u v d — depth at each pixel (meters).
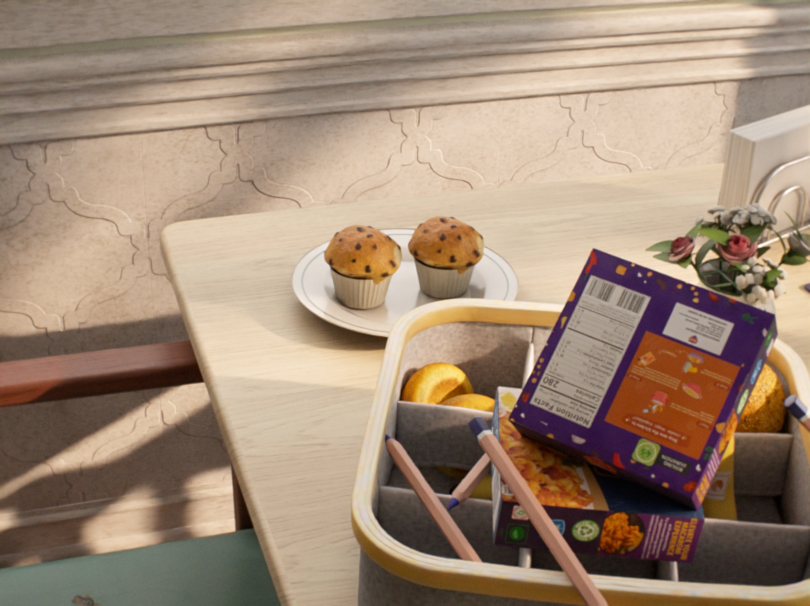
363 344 1.231
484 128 1.930
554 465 0.863
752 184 1.383
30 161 1.746
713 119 2.045
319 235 1.423
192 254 1.377
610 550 0.843
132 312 1.901
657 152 2.042
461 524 0.906
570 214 1.485
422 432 1.002
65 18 1.656
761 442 0.975
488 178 1.973
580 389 0.850
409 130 1.895
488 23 1.840
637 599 0.780
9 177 1.747
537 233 1.441
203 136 1.804
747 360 0.823
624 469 0.822
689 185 1.565
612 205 1.509
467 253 1.265
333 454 1.081
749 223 1.183
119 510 2.050
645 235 1.445
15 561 2.032
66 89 1.709
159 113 1.765
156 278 1.886
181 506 2.085
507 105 1.924
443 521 0.868
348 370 1.192
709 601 0.777
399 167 1.919
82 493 2.024
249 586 1.345
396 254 1.257
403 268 1.350
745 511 1.020
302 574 0.952
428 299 1.296
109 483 2.030
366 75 1.827
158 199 1.829
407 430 1.003
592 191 1.541
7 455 1.951
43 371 1.292
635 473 0.819
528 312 1.068
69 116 1.728
